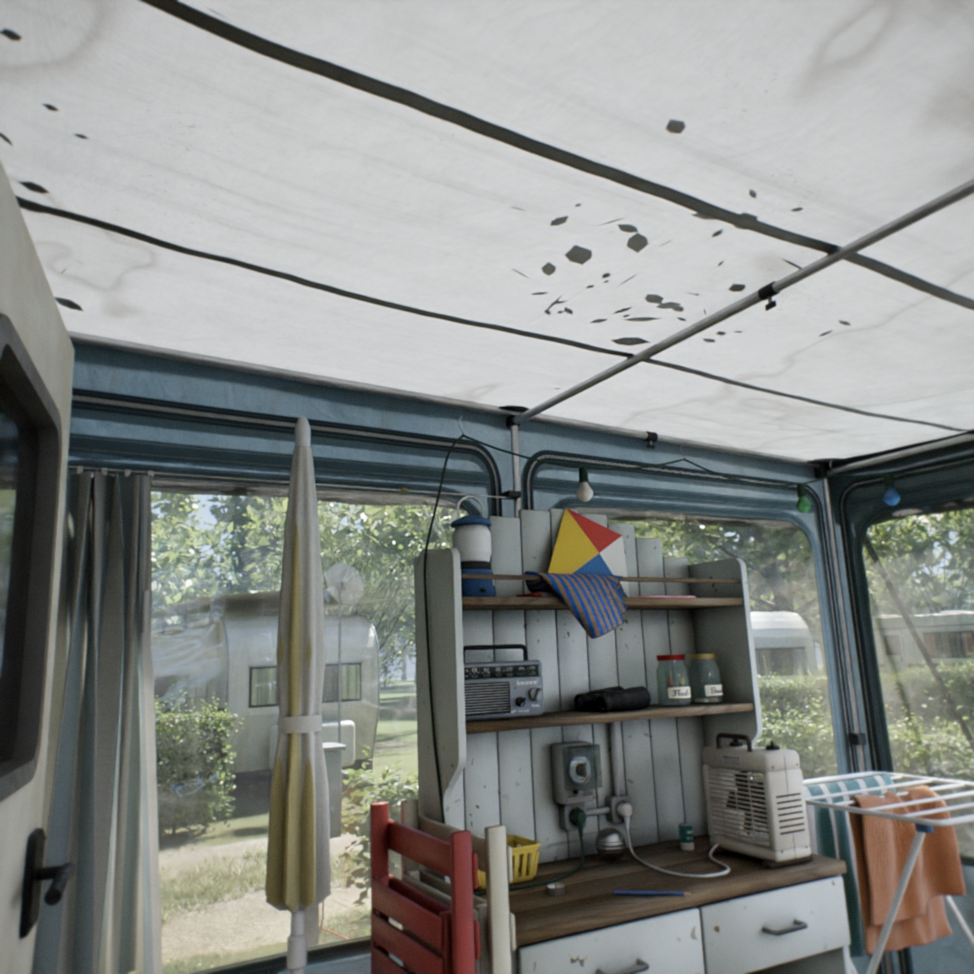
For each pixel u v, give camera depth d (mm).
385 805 1788
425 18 897
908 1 886
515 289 1478
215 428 1877
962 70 986
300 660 1565
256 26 905
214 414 1877
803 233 1314
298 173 1153
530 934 1511
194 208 1261
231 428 1895
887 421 2259
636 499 2431
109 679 1624
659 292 1499
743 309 1529
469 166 1136
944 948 2409
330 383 1995
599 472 2380
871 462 2653
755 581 31855
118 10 902
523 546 2123
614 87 989
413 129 1065
